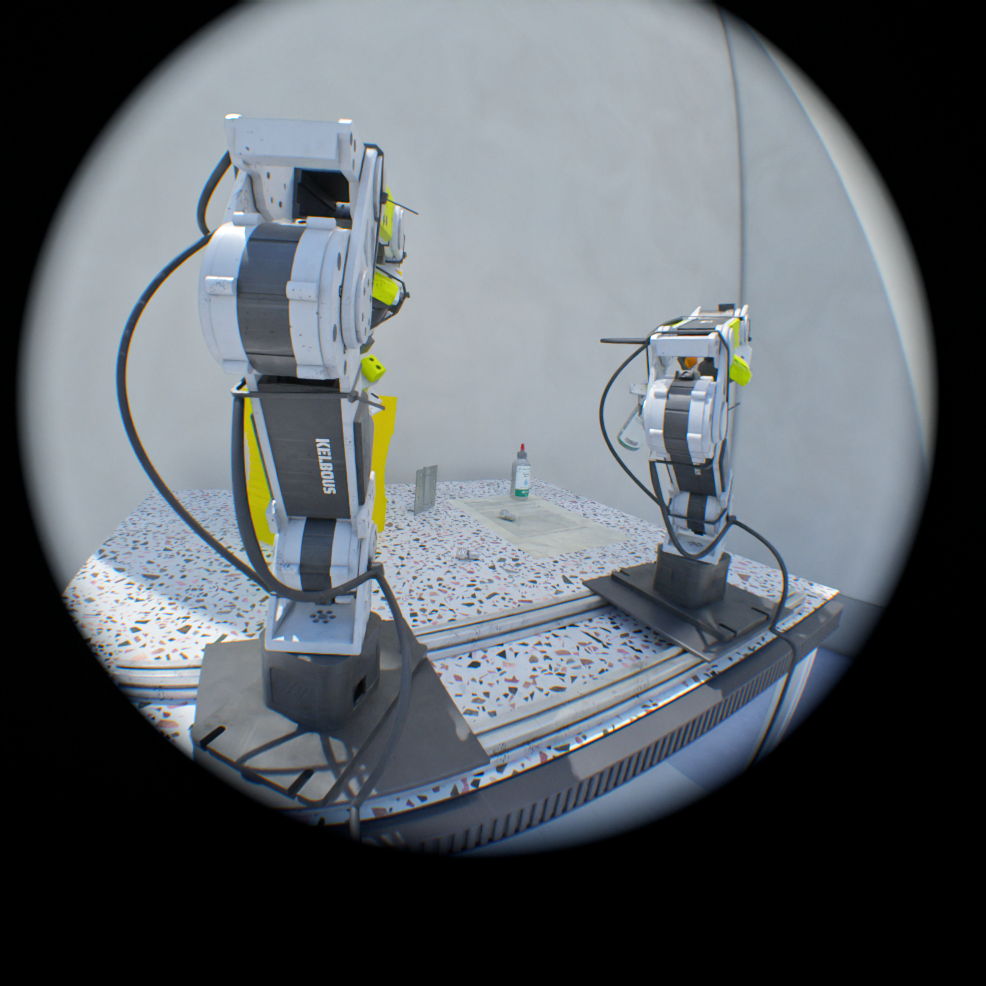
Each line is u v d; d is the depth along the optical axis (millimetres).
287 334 185
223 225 189
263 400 245
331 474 285
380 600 588
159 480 270
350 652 301
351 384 248
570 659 476
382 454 840
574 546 860
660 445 423
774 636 515
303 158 185
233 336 183
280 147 181
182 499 937
